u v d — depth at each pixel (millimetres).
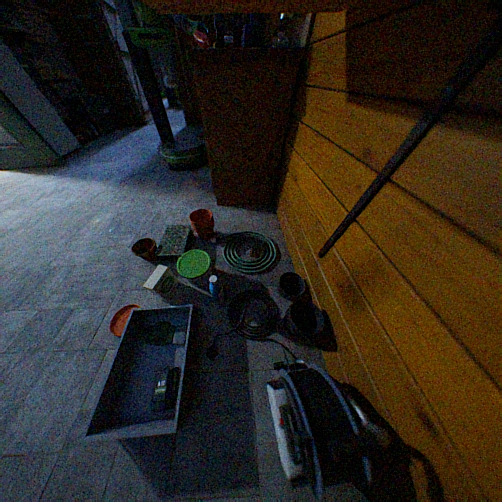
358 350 449
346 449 268
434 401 275
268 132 951
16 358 649
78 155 2326
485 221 213
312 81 655
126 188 1626
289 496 431
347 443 274
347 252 479
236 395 568
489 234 210
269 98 825
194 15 2523
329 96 545
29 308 789
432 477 282
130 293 839
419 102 291
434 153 265
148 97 1454
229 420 527
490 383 215
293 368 619
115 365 551
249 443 494
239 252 1025
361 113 412
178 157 1749
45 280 897
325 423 346
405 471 327
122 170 1938
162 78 5237
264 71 746
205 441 497
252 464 467
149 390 567
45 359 646
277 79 769
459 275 240
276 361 634
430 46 266
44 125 2004
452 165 244
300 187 806
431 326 276
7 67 1687
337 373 546
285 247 1050
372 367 402
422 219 285
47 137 2032
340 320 521
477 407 225
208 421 526
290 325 597
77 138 2601
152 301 808
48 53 2544
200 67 730
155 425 468
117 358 562
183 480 450
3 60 1659
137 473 458
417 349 299
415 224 297
